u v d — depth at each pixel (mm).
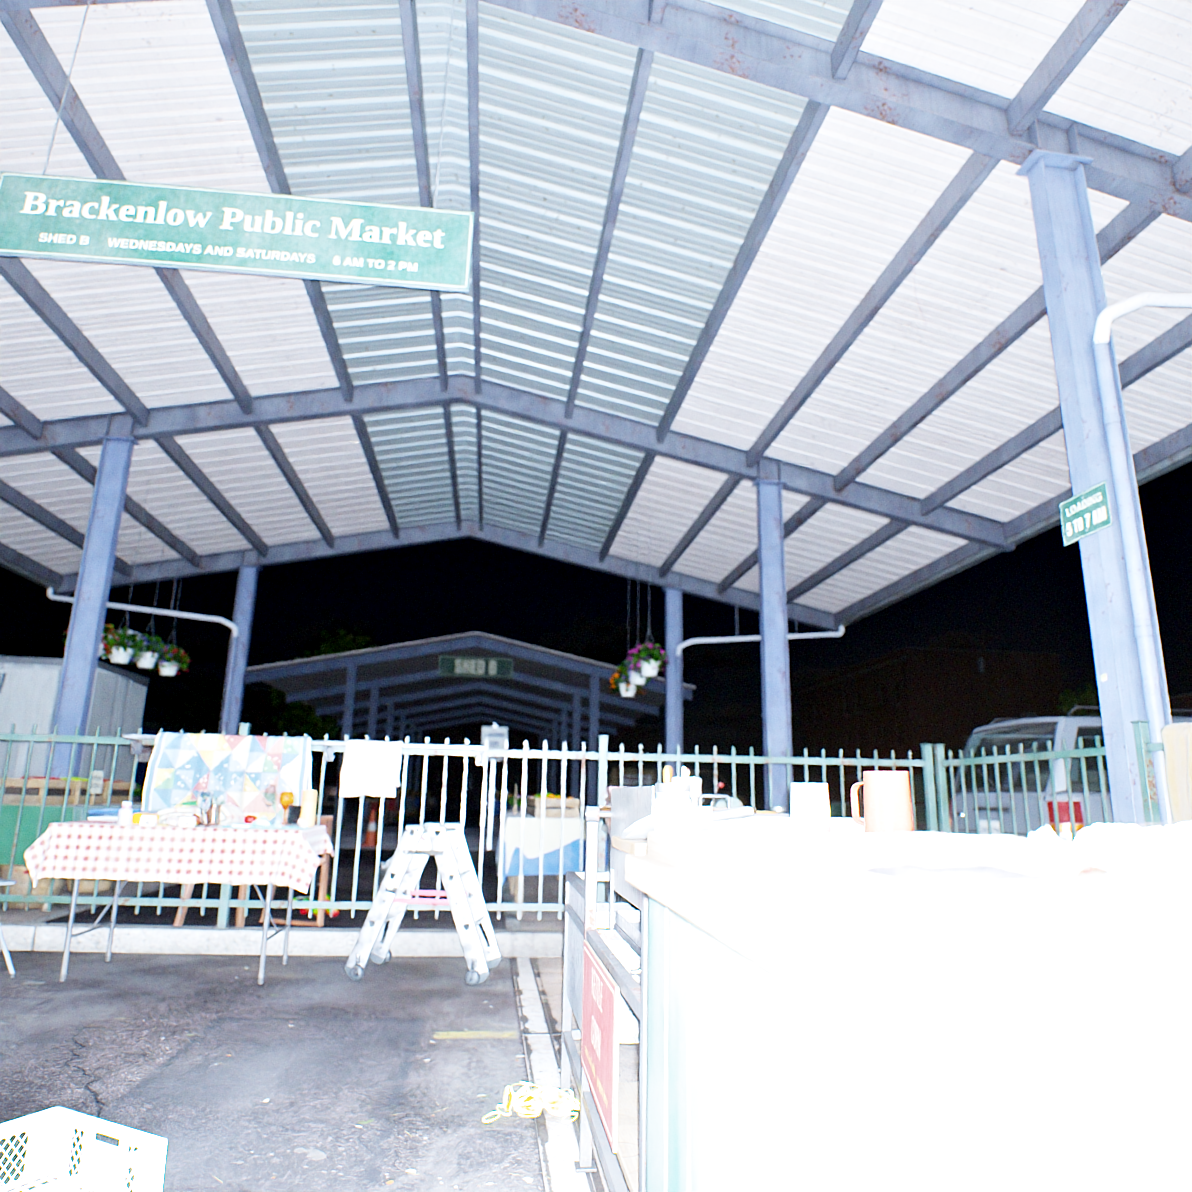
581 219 6603
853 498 9823
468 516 14417
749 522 11853
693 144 5629
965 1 4270
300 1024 3305
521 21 5004
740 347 7786
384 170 6258
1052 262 4529
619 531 13426
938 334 6934
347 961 4580
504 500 13275
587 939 2160
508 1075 2770
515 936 4896
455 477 12037
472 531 14482
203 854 4033
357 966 4106
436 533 14388
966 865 512
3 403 8021
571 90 5420
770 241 6353
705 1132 802
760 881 667
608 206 6190
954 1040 340
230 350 8174
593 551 14678
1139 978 373
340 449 10851
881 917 461
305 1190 1910
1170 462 7480
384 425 10433
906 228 5928
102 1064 2725
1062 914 444
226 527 12751
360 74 5385
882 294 6355
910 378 7636
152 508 11517
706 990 828
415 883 4618
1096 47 4328
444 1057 2944
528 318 8139
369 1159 2090
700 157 5722
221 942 4679
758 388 8397
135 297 7106
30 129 5260
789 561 12978
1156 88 4458
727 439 9605
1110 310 4354
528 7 4559
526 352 8776
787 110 5190
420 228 4077
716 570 14213
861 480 9798
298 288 7438
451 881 4238
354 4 4896
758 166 5679
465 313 8347
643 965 1397
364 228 4037
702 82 5137
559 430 10386
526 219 6750
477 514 14248
